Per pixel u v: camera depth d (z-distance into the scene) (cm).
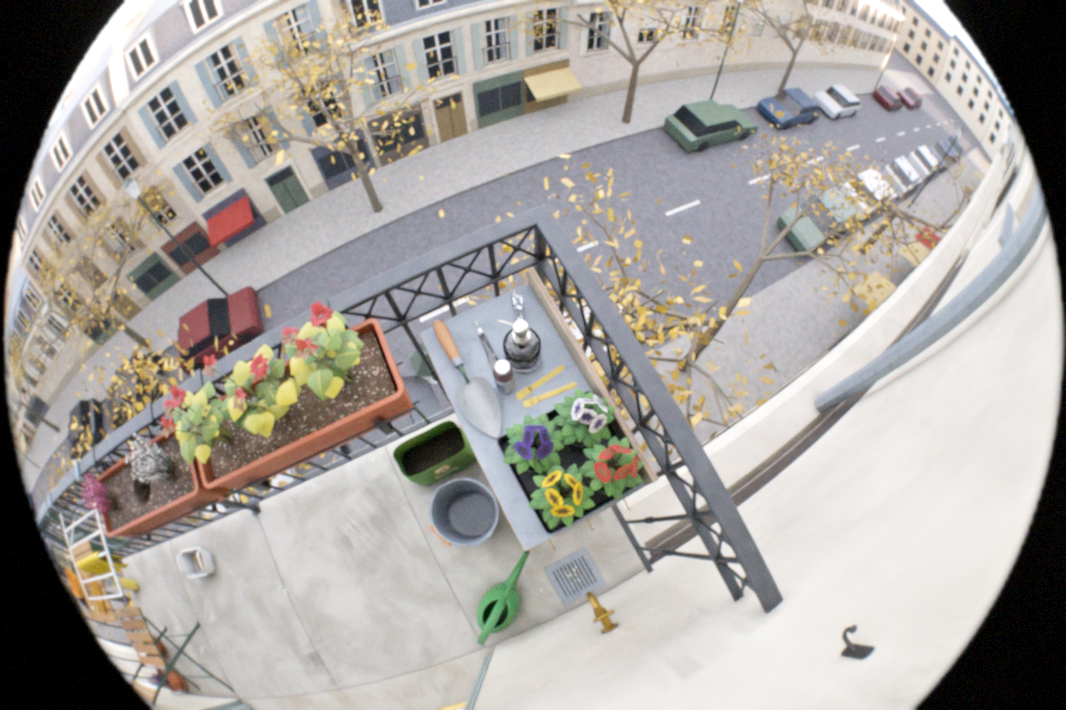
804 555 69.1
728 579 72.4
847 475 94.2
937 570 27.5
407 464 151.7
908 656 18.3
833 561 56.8
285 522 152.3
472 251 84.1
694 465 67.4
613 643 85.2
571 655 89.7
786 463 171.3
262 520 151.8
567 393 93.3
